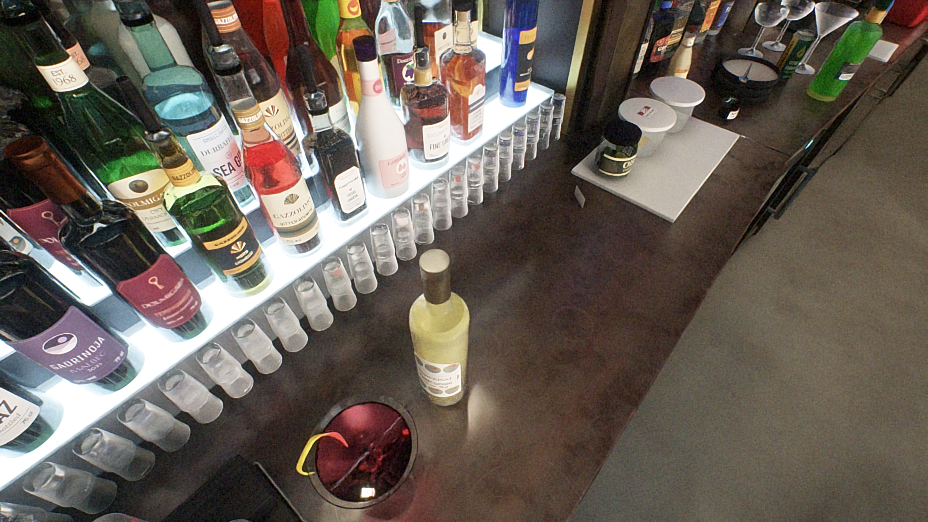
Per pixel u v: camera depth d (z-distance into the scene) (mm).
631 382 680
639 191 951
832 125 1782
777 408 1686
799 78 1299
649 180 975
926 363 1811
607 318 756
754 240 2254
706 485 1510
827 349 1851
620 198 954
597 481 1516
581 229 893
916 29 1526
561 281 807
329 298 780
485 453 612
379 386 674
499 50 1043
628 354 711
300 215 642
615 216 918
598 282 806
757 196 960
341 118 720
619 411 651
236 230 570
